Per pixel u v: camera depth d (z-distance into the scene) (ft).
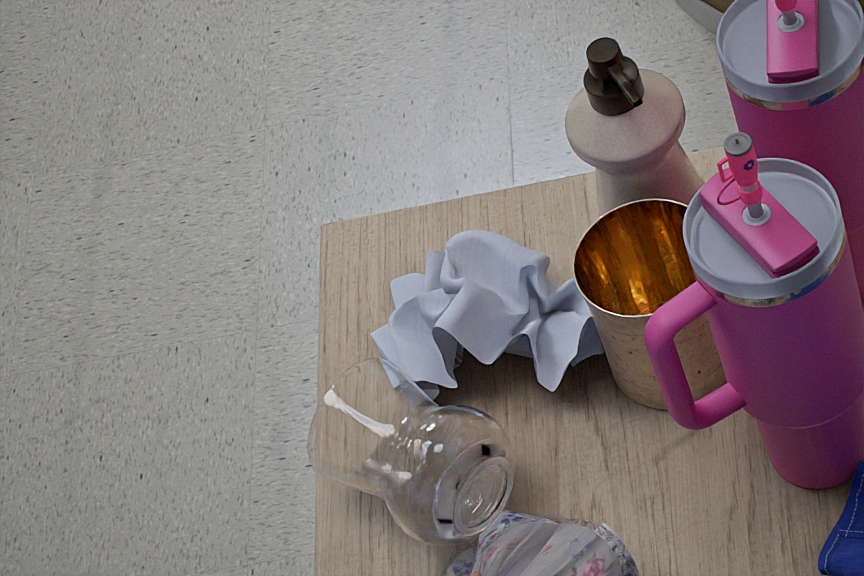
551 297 4.263
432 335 4.164
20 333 8.628
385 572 4.133
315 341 8.192
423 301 4.300
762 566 3.920
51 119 9.288
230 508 7.856
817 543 3.916
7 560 7.997
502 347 4.227
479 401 4.301
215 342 8.324
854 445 3.899
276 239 8.540
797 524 3.949
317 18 9.194
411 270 4.541
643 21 8.672
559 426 4.215
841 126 3.755
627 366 4.095
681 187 4.171
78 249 8.804
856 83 3.712
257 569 7.672
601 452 4.155
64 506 8.069
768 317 3.511
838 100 3.706
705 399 3.770
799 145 3.776
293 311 8.306
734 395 3.764
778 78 3.682
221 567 7.719
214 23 9.352
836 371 3.661
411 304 4.358
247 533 7.773
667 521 4.028
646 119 4.021
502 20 8.889
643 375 4.092
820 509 3.954
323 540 4.213
